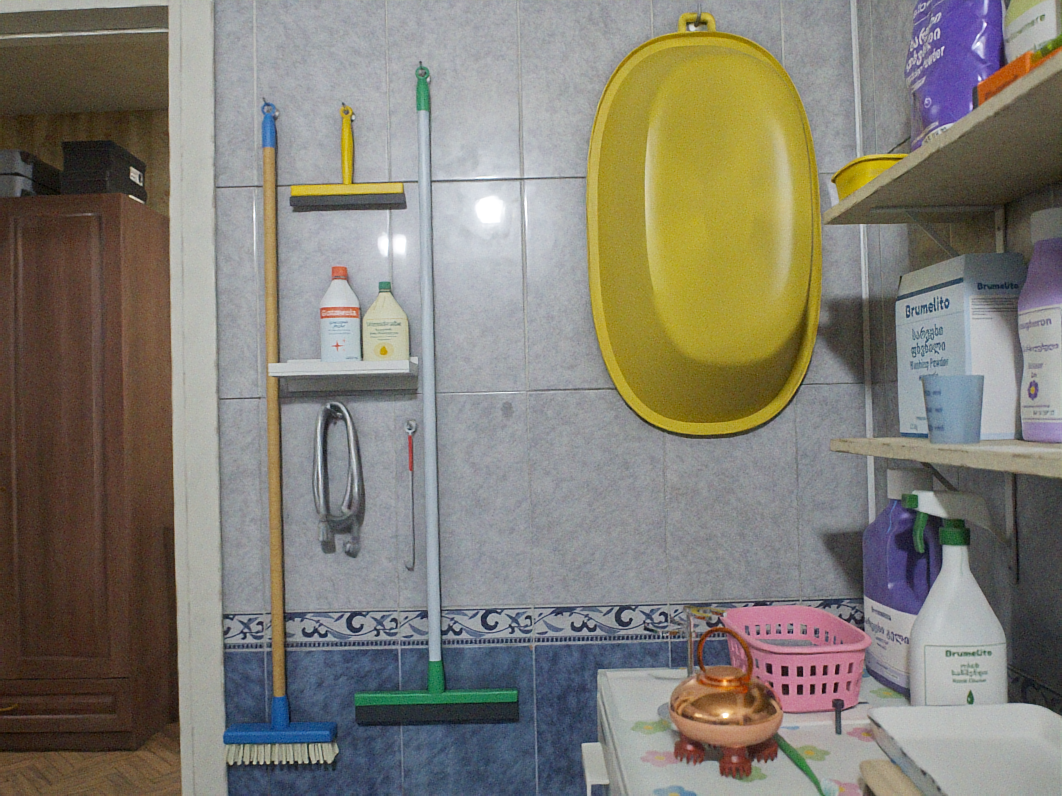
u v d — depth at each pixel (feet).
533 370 5.202
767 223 4.535
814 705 3.197
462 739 5.160
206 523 5.136
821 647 3.148
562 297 5.210
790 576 5.185
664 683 3.668
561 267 5.214
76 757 9.940
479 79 5.233
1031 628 3.537
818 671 3.178
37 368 10.132
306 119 5.224
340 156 5.220
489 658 5.170
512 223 5.217
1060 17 2.893
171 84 5.223
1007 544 3.664
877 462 5.114
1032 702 3.533
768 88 4.534
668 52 5.009
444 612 5.173
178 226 5.208
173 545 11.427
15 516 10.110
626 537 5.186
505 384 5.199
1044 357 3.019
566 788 5.156
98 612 10.085
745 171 4.538
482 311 5.206
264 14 5.235
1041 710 2.923
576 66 5.237
